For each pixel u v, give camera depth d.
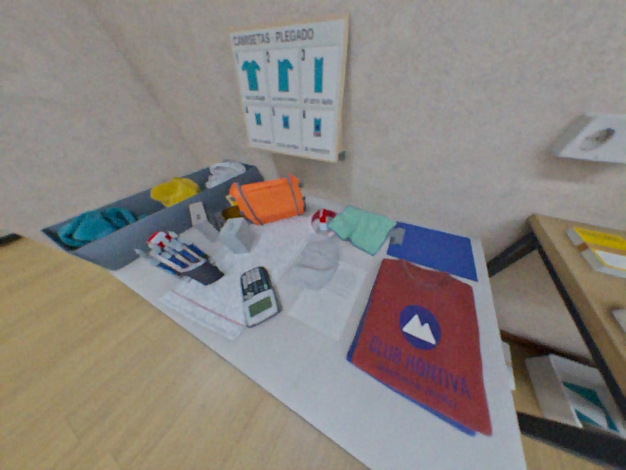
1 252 1.532
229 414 0.793
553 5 0.261
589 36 0.267
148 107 0.796
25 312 1.139
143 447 0.722
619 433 0.747
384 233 0.623
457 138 0.430
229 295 0.448
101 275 1.353
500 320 0.933
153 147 0.852
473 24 0.302
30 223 0.629
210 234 0.572
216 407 0.810
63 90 0.606
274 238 0.607
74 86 0.621
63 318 1.111
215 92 0.637
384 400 0.305
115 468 0.684
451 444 0.268
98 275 1.353
